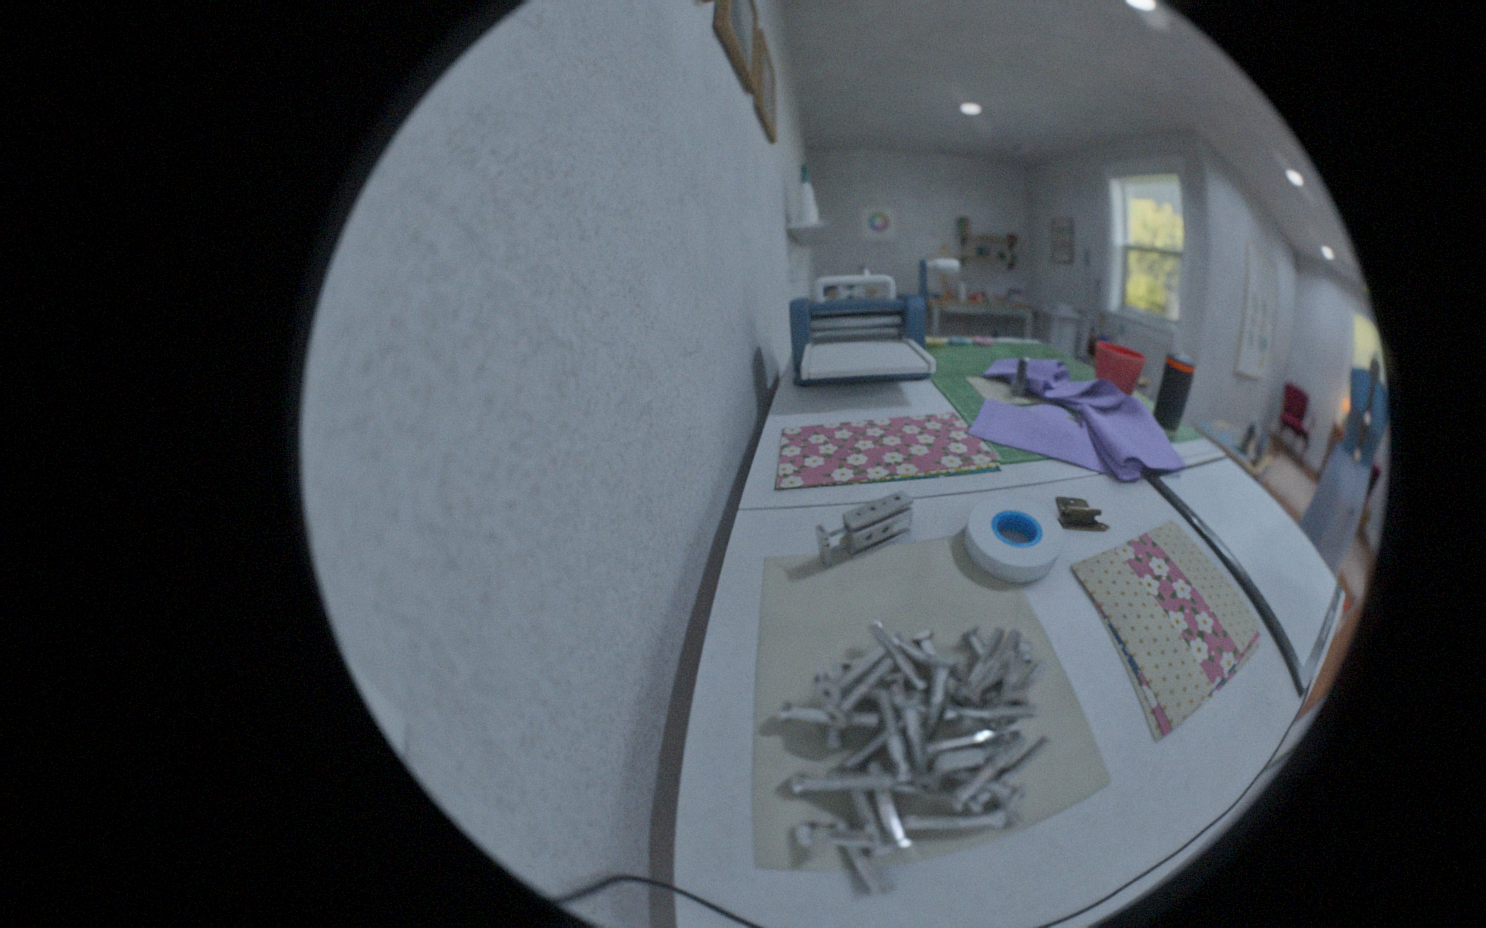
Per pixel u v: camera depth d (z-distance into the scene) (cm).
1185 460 32.5
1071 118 148.3
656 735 15.9
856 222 361.3
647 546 22.3
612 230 17.0
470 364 7.6
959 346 83.9
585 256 14.8
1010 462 35.7
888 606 21.6
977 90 148.7
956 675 14.8
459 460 7.2
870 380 62.2
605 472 18.2
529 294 10.8
